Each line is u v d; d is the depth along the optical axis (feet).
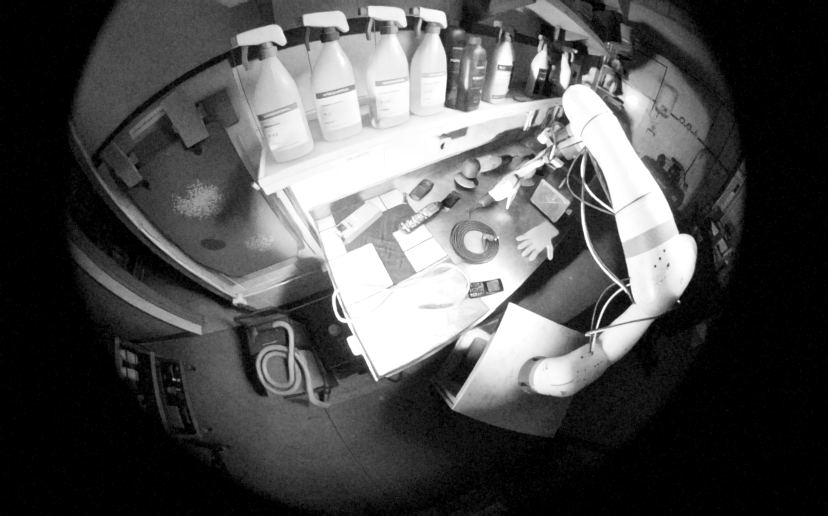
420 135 1.429
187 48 0.710
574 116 1.109
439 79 1.415
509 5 1.206
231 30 0.878
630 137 7.368
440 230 2.480
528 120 3.719
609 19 3.040
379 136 1.262
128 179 0.653
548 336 1.635
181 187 1.175
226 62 0.981
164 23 0.412
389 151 2.587
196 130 1.016
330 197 2.563
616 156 0.787
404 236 2.427
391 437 1.932
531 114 3.679
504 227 2.459
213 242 1.711
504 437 1.598
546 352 1.490
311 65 1.467
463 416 2.235
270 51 0.761
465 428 1.993
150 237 1.118
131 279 1.232
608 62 5.034
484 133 3.351
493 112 1.673
